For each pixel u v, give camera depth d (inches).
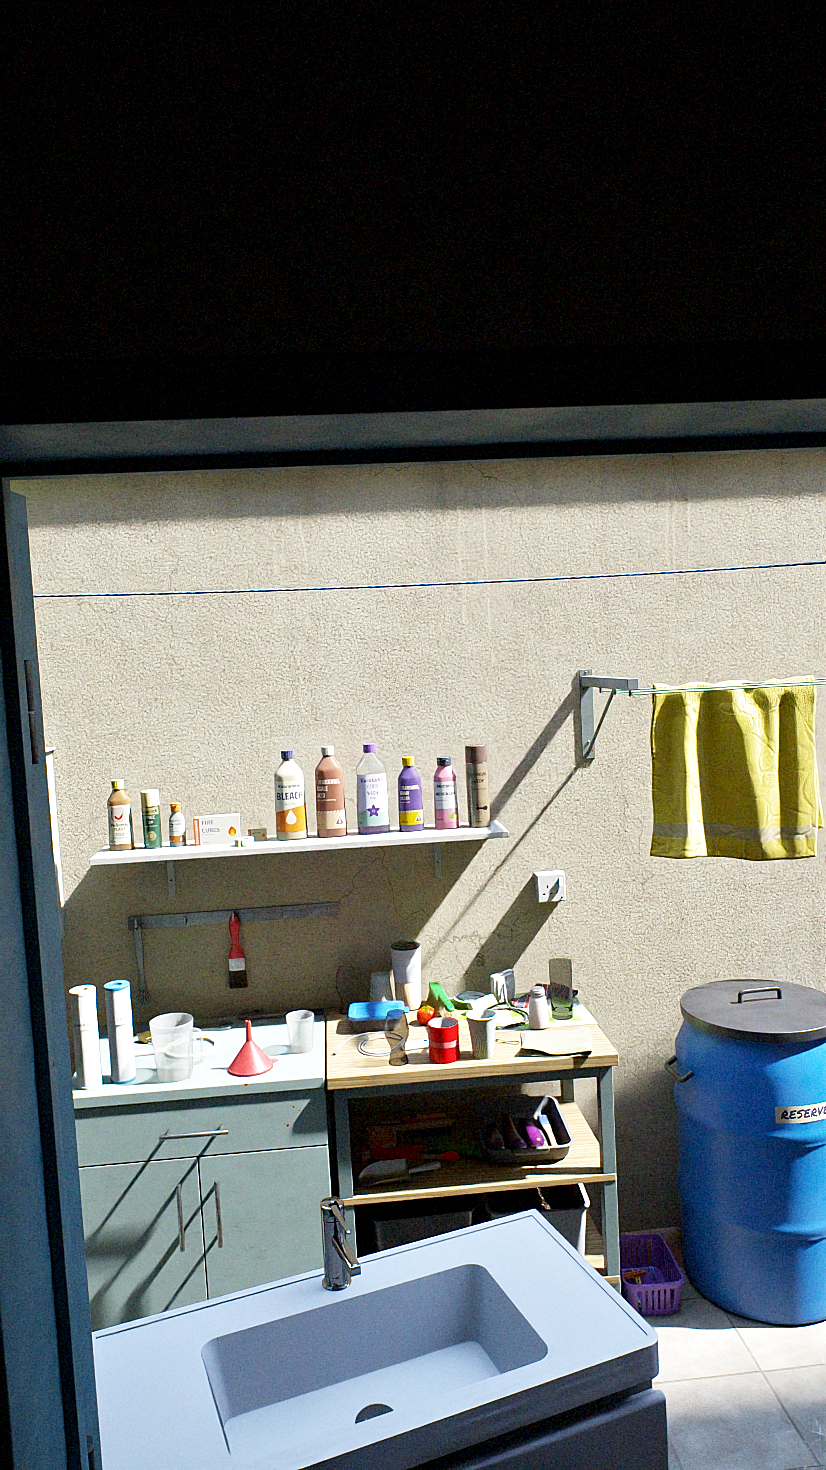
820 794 122.60
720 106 30.17
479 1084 101.23
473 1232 71.09
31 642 39.56
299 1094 99.11
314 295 29.57
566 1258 67.50
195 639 115.08
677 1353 102.62
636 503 118.22
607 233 30.15
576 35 29.67
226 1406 60.90
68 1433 36.97
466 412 30.61
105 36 28.59
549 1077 101.79
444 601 117.15
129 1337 61.80
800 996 113.04
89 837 115.64
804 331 30.86
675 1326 106.69
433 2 29.27
